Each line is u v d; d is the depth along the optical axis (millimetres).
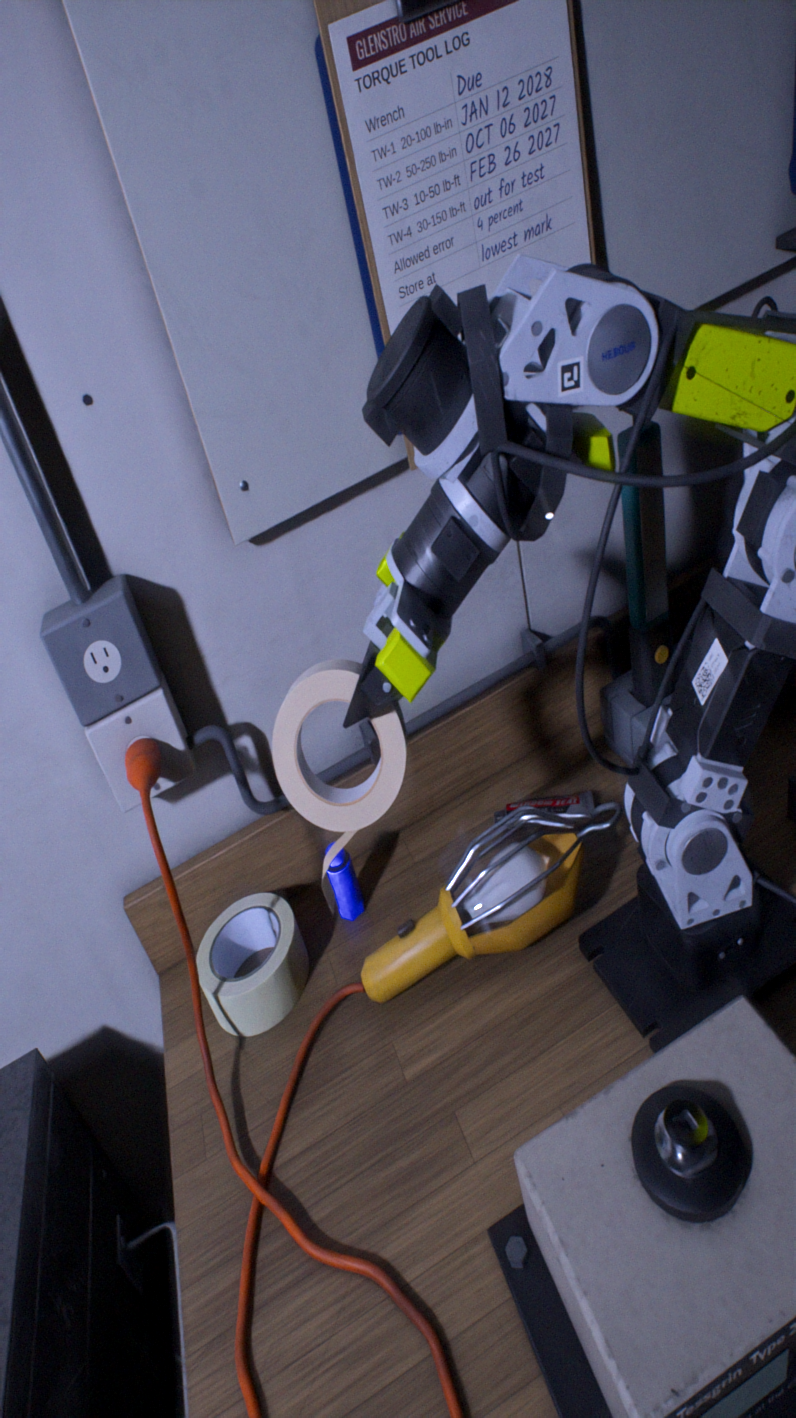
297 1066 681
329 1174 608
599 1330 405
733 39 675
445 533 434
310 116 583
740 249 754
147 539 682
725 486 887
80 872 781
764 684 499
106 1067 886
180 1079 724
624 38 642
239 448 656
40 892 773
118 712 686
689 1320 396
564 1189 462
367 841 867
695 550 907
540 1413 456
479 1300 510
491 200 638
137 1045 890
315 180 601
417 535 456
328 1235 573
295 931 750
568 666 876
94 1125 912
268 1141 638
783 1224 413
